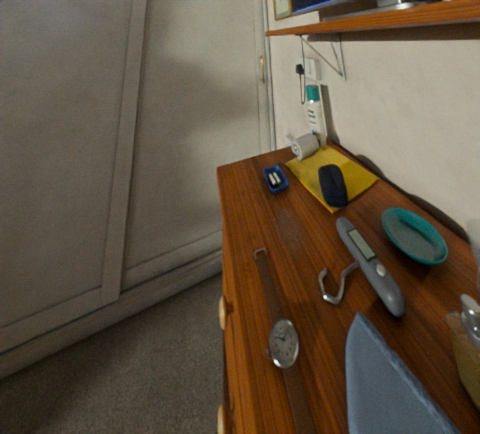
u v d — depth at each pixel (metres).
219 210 1.063
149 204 0.968
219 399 0.631
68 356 0.737
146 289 0.867
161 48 1.155
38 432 0.594
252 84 1.294
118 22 1.088
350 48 0.638
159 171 1.013
